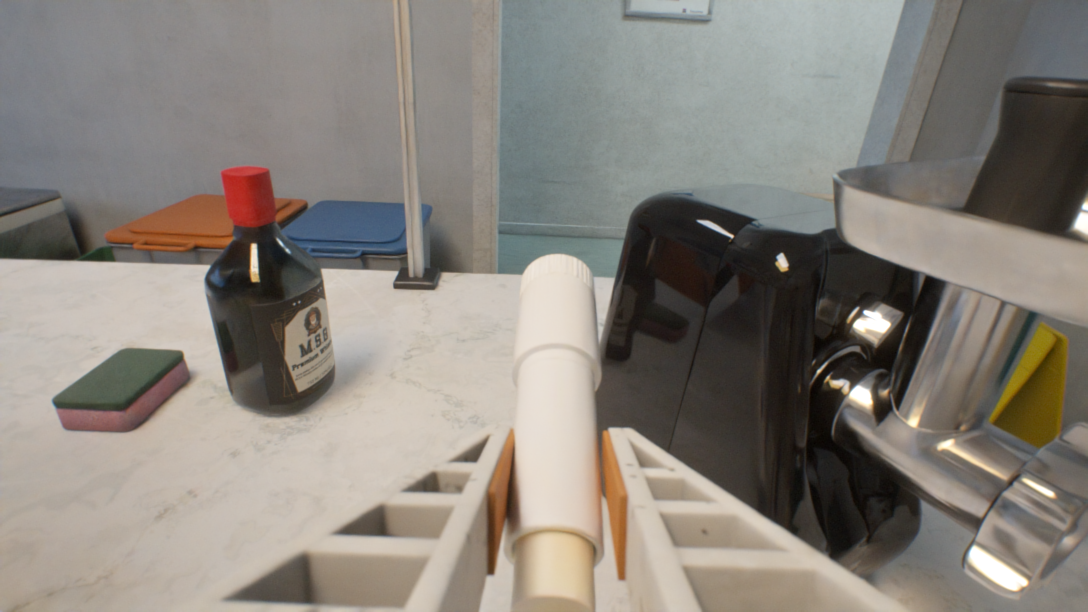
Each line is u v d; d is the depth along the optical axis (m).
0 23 1.466
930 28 1.486
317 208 1.484
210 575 0.366
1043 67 1.436
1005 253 0.162
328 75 1.531
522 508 0.079
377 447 0.488
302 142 1.609
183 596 0.351
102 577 0.361
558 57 2.901
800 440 0.286
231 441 0.485
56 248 1.571
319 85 1.542
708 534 0.061
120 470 0.447
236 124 1.585
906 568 0.399
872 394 0.287
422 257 0.808
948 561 0.406
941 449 0.257
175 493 0.428
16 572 0.361
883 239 0.195
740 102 3.010
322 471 0.458
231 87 1.541
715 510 0.062
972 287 0.175
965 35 1.505
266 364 0.487
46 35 1.479
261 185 0.457
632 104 3.008
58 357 0.592
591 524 0.077
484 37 1.483
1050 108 0.203
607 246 3.197
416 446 0.491
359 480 0.450
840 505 0.331
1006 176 0.219
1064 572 0.402
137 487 0.432
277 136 1.601
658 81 2.958
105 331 0.646
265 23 1.473
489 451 0.082
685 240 0.323
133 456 0.462
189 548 0.384
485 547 0.067
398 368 0.605
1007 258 0.162
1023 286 0.162
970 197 0.236
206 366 0.590
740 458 0.300
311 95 1.553
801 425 0.284
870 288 0.306
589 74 2.939
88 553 0.376
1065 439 0.238
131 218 1.703
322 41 1.493
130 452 0.467
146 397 0.504
